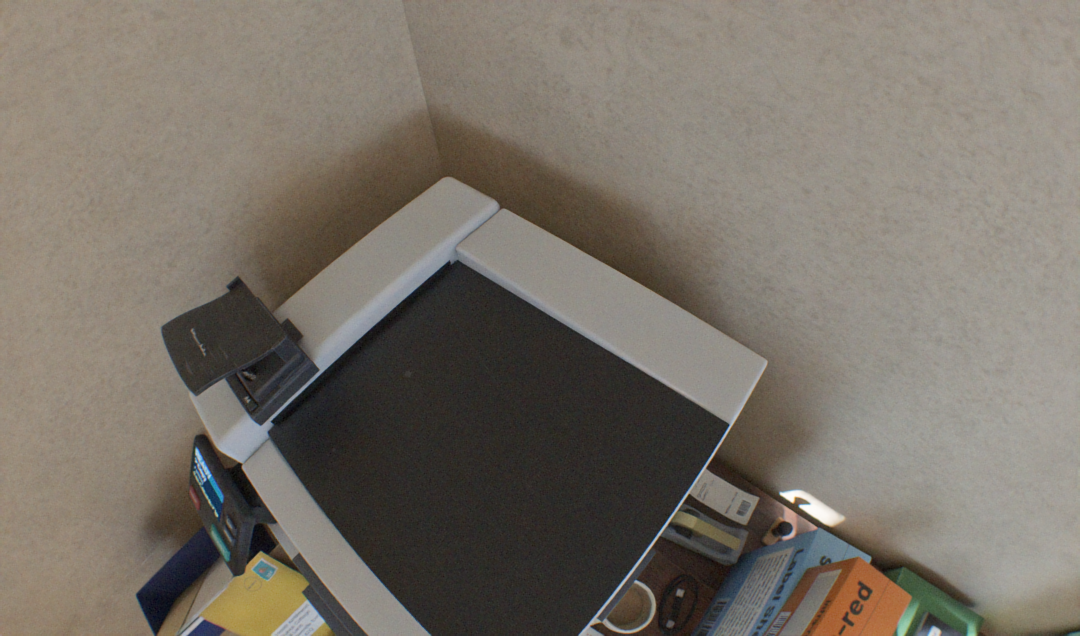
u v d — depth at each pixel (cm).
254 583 47.2
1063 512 26.6
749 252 45.0
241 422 35.7
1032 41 13.7
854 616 28.6
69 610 43.1
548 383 38.3
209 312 35.0
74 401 40.0
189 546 53.5
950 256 28.3
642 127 43.7
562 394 37.5
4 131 21.5
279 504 34.8
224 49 38.7
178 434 57.4
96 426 44.1
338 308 42.3
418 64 60.7
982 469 35.8
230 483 40.9
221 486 40.1
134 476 52.2
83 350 39.5
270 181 52.9
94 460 45.0
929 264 30.4
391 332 43.8
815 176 34.0
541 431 35.7
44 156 27.0
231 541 38.9
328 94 52.8
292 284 64.2
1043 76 14.4
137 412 49.6
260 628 48.4
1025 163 19.0
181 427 57.4
